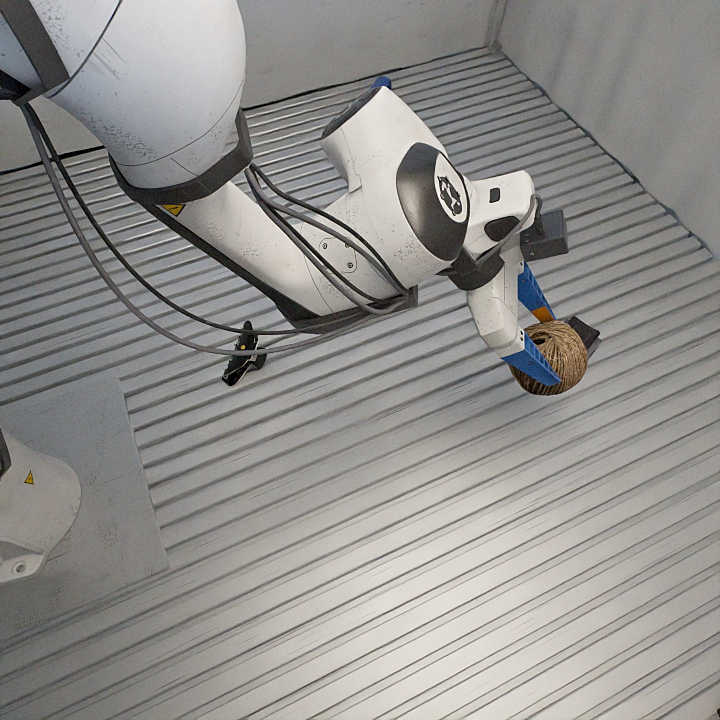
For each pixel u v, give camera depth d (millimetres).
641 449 793
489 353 876
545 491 760
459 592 691
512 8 1242
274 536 726
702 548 722
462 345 884
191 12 273
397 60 1271
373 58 1239
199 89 292
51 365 860
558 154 1130
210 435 800
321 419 828
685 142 963
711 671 648
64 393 835
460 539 725
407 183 424
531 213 511
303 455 785
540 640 664
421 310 920
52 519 694
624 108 1059
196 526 732
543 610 681
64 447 779
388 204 424
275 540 723
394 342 886
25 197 1055
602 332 899
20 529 650
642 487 776
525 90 1251
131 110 289
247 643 660
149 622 671
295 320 495
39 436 788
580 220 1031
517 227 508
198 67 285
